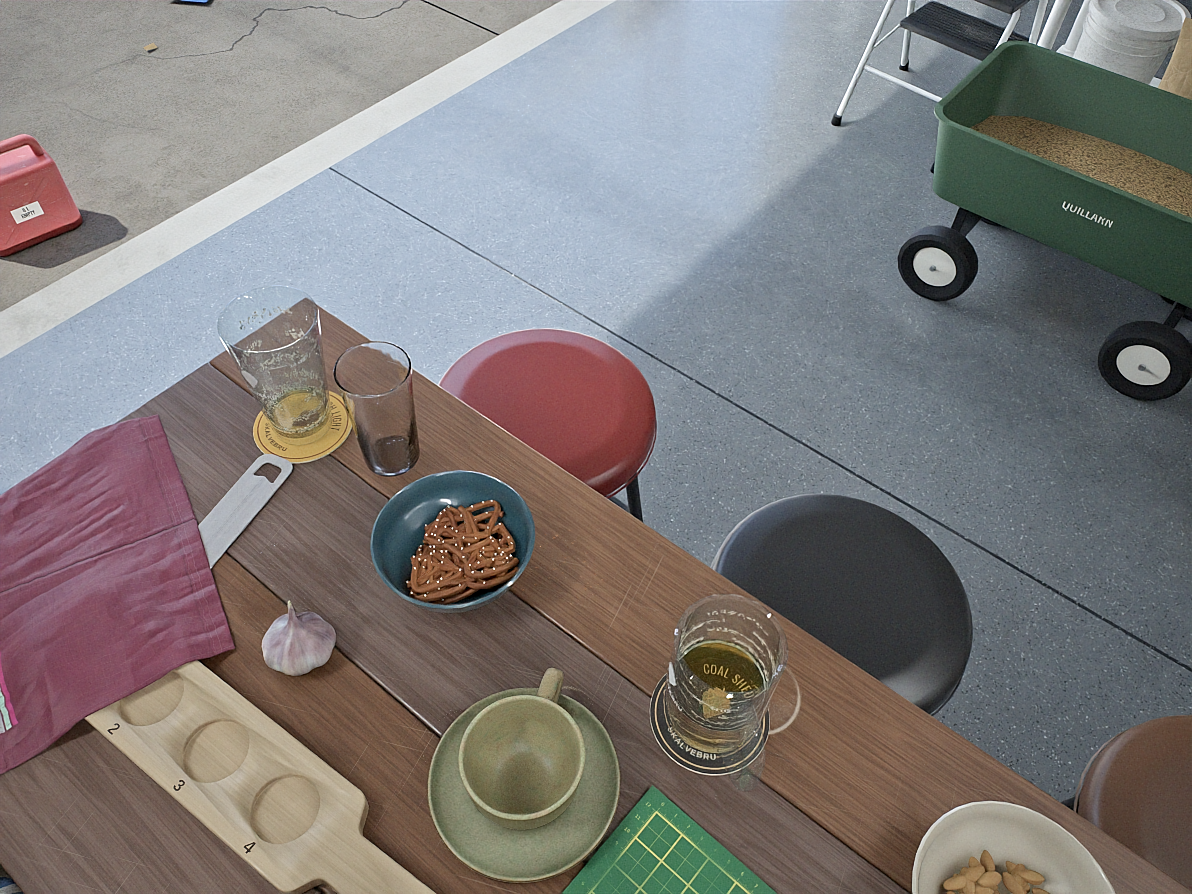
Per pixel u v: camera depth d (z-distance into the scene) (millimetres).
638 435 1342
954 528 2031
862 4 3527
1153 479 2132
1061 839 680
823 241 2636
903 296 2500
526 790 727
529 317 2409
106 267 2486
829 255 2598
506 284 2486
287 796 720
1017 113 2478
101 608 804
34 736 749
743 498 2066
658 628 830
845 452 2157
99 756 745
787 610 1162
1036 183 2122
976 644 1857
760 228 2665
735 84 3146
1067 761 1713
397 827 718
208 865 697
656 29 3365
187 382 998
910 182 2824
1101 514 2066
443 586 815
